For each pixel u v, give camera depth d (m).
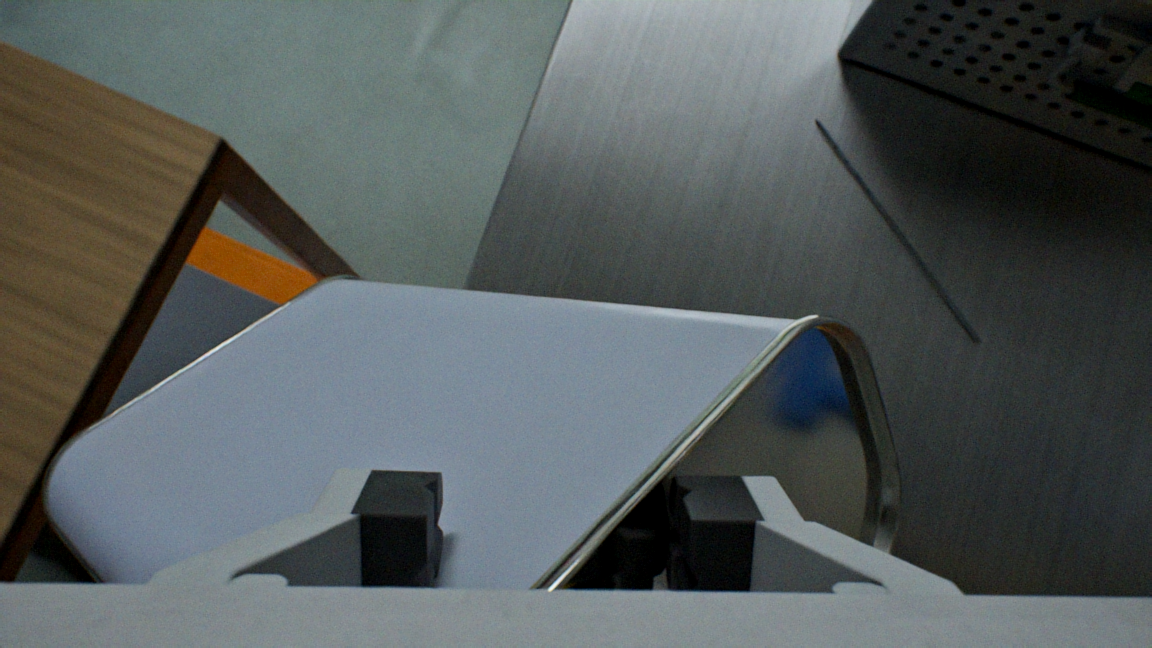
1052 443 0.453
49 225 0.595
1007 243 0.471
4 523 0.560
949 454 0.450
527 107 1.450
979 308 0.464
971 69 0.453
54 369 0.578
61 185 0.600
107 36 1.446
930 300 0.464
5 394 0.574
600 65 0.481
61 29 1.445
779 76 0.484
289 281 1.233
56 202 0.598
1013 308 0.465
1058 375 0.460
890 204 0.473
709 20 0.488
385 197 1.414
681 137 0.475
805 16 0.491
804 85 0.483
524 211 0.465
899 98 0.484
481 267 0.459
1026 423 0.454
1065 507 0.447
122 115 0.611
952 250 0.470
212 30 1.454
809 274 0.464
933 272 0.467
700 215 0.468
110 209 0.599
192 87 1.435
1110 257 0.472
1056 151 0.482
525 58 1.465
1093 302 0.467
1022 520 0.445
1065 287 0.468
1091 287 0.469
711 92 0.481
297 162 1.419
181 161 0.607
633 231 0.465
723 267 0.463
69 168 0.603
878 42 0.460
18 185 0.599
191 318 1.118
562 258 0.461
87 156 0.605
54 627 0.065
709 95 0.480
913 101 0.484
